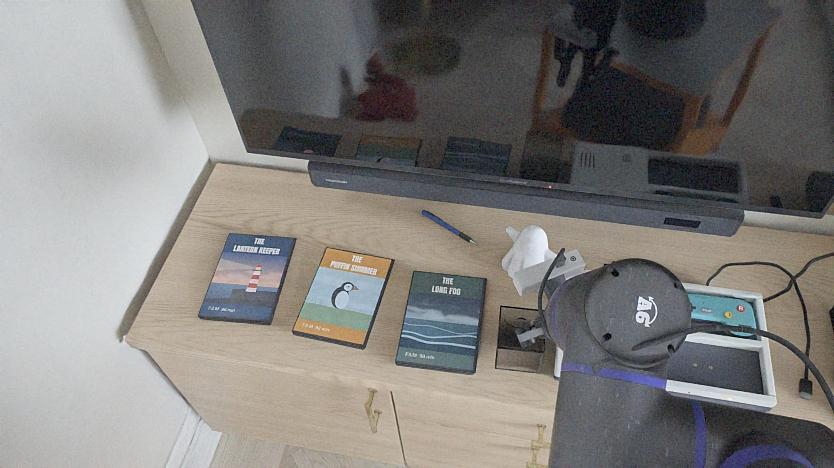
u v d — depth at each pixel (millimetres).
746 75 849
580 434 599
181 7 1137
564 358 644
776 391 1056
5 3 864
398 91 987
